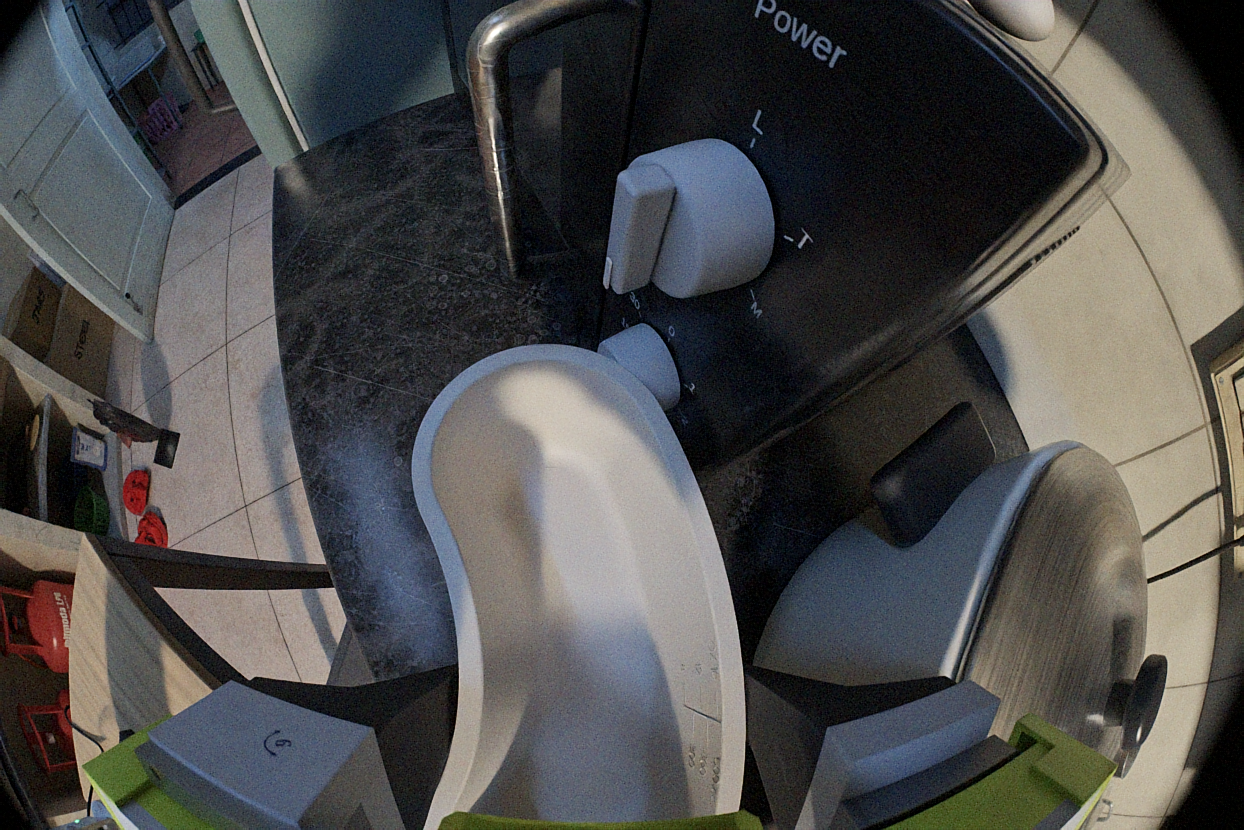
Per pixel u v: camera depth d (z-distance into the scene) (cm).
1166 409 12.4
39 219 39.6
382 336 28.5
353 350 28.0
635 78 11.0
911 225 5.7
